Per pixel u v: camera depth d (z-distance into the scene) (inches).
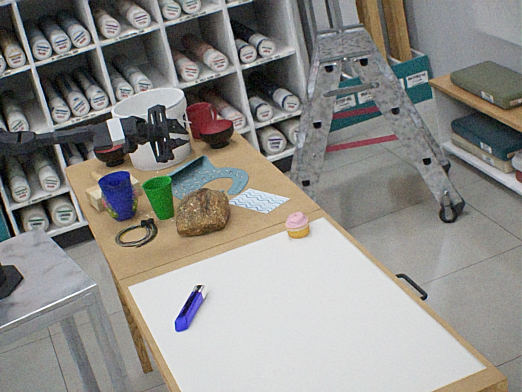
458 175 173.19
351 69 197.66
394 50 205.37
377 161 185.68
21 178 175.14
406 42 199.43
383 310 82.02
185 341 84.06
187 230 101.18
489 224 155.17
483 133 169.02
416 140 154.05
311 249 94.16
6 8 180.62
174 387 78.22
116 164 124.25
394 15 199.55
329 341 79.59
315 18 191.07
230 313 86.70
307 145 154.77
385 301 83.20
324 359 77.47
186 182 114.84
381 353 76.57
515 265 142.63
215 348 82.13
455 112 179.16
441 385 71.32
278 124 191.82
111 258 101.29
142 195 114.32
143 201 112.70
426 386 71.60
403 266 149.25
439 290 141.06
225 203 102.46
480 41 177.09
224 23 174.86
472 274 143.00
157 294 92.47
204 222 100.67
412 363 74.52
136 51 192.10
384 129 198.97
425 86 200.82
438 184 157.23
